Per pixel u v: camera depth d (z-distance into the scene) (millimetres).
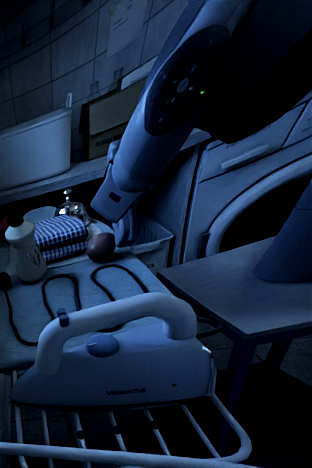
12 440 1488
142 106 457
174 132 454
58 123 1379
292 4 459
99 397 420
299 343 1558
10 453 245
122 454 218
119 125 1499
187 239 1595
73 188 2005
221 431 898
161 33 1677
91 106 1463
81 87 1738
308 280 791
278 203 1858
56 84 1731
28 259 708
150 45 1688
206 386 393
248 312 754
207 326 1779
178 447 1274
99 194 598
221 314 770
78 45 1673
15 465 1382
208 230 1579
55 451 233
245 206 1472
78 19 1642
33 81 1726
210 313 796
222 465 199
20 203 2065
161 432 1341
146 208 1974
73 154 1830
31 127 1375
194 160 1421
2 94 1753
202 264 964
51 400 443
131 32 1666
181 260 1685
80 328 384
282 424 1009
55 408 447
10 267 856
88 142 1544
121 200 589
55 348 400
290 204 1804
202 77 438
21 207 2079
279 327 699
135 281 642
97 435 1401
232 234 1988
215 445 943
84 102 1766
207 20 451
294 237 778
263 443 1038
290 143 1406
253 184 1478
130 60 1702
